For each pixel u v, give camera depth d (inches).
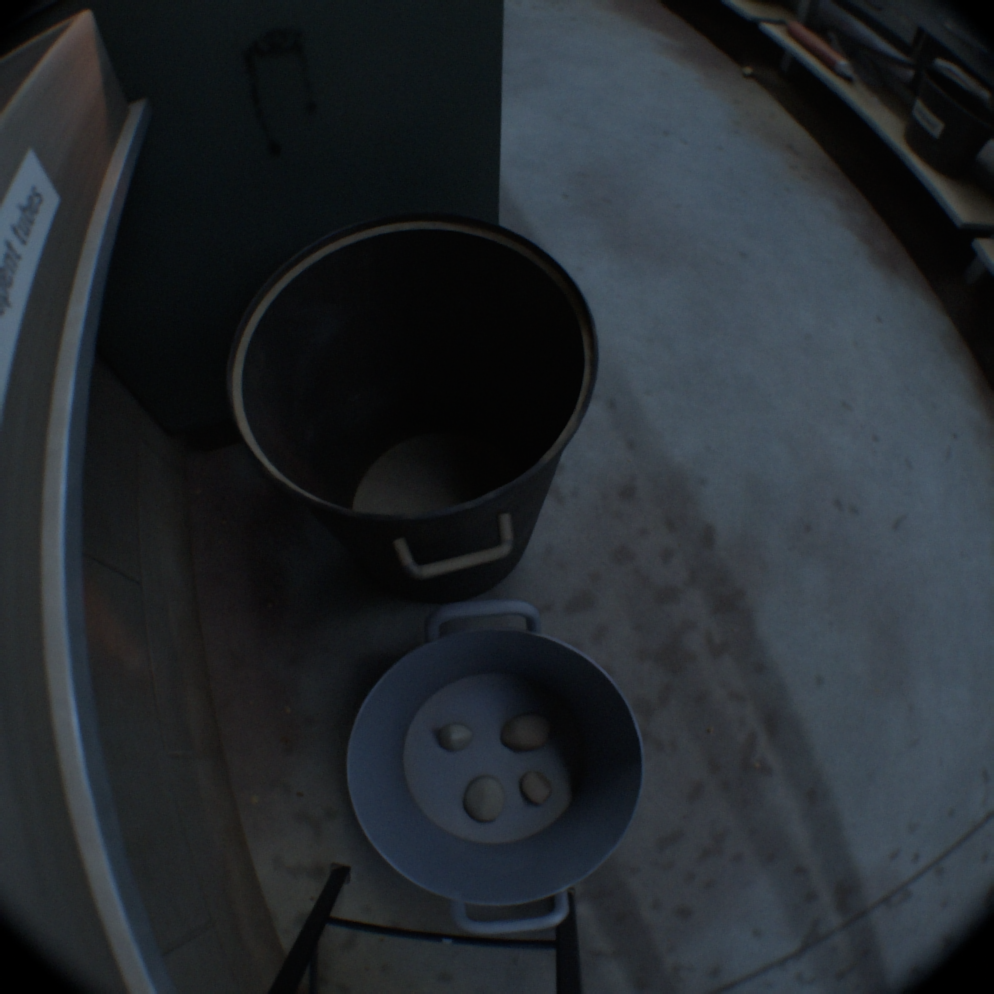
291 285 24.59
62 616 8.82
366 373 33.52
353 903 29.47
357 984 26.88
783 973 26.24
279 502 40.03
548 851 27.57
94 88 12.48
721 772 32.96
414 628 36.82
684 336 45.86
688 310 46.96
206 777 29.33
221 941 21.70
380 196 25.97
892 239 52.99
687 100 61.47
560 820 31.23
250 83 18.14
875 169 58.86
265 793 32.21
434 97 21.54
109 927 6.48
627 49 67.14
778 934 27.73
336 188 24.72
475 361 33.98
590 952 28.18
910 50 60.65
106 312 26.06
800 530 39.44
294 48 17.37
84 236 12.66
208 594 37.31
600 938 28.60
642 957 27.84
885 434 42.73
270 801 32.01
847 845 30.07
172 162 20.07
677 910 29.19
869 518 39.78
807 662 35.65
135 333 28.33
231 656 35.71
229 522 39.39
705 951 27.71
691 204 52.58
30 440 9.55
